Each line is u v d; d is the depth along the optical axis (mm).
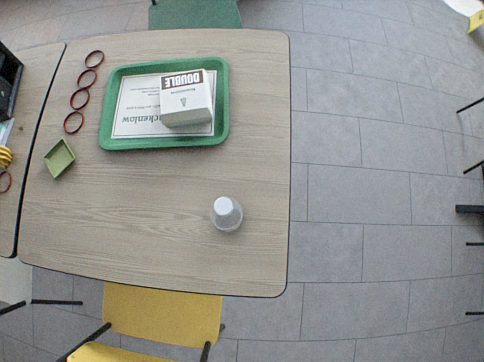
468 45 1756
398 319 1316
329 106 1589
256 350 1297
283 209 702
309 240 1422
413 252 1398
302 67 1650
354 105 1592
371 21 1760
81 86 789
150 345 1298
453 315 1303
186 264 672
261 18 1744
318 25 1735
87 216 698
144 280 663
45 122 763
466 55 1727
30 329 1289
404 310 1326
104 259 673
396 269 1380
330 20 1749
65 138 749
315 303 1349
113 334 1307
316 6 1780
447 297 1331
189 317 913
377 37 1723
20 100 786
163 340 889
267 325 1327
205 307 919
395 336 1294
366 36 1722
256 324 1328
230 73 789
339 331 1313
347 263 1393
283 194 710
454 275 1359
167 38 823
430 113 1590
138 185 716
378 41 1714
